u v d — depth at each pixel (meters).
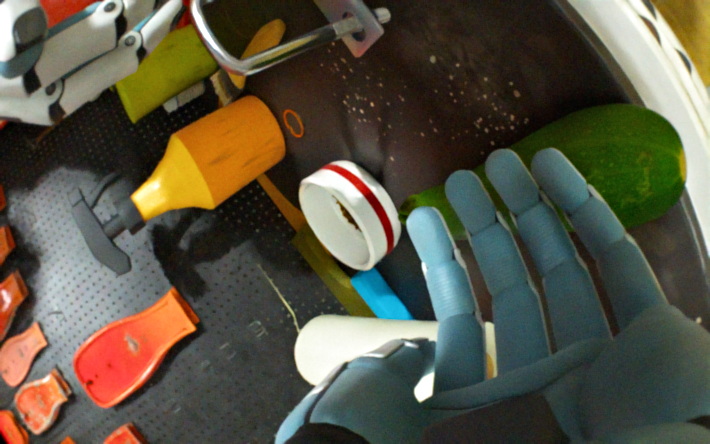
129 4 0.066
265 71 0.349
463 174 0.136
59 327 0.356
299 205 0.475
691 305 0.142
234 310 0.467
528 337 0.101
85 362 0.346
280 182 0.479
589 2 0.165
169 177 0.342
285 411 0.448
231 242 0.492
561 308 0.096
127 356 0.375
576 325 0.086
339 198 0.300
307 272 0.518
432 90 0.219
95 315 0.388
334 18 0.201
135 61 0.088
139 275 0.431
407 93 0.235
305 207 0.365
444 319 0.131
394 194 0.311
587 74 0.140
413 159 0.269
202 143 0.346
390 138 0.274
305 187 0.339
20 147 0.384
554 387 0.059
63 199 0.408
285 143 0.405
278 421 0.440
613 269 0.084
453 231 0.219
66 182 0.416
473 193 0.133
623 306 0.073
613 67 0.131
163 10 0.089
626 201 0.108
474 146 0.221
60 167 0.416
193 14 0.150
